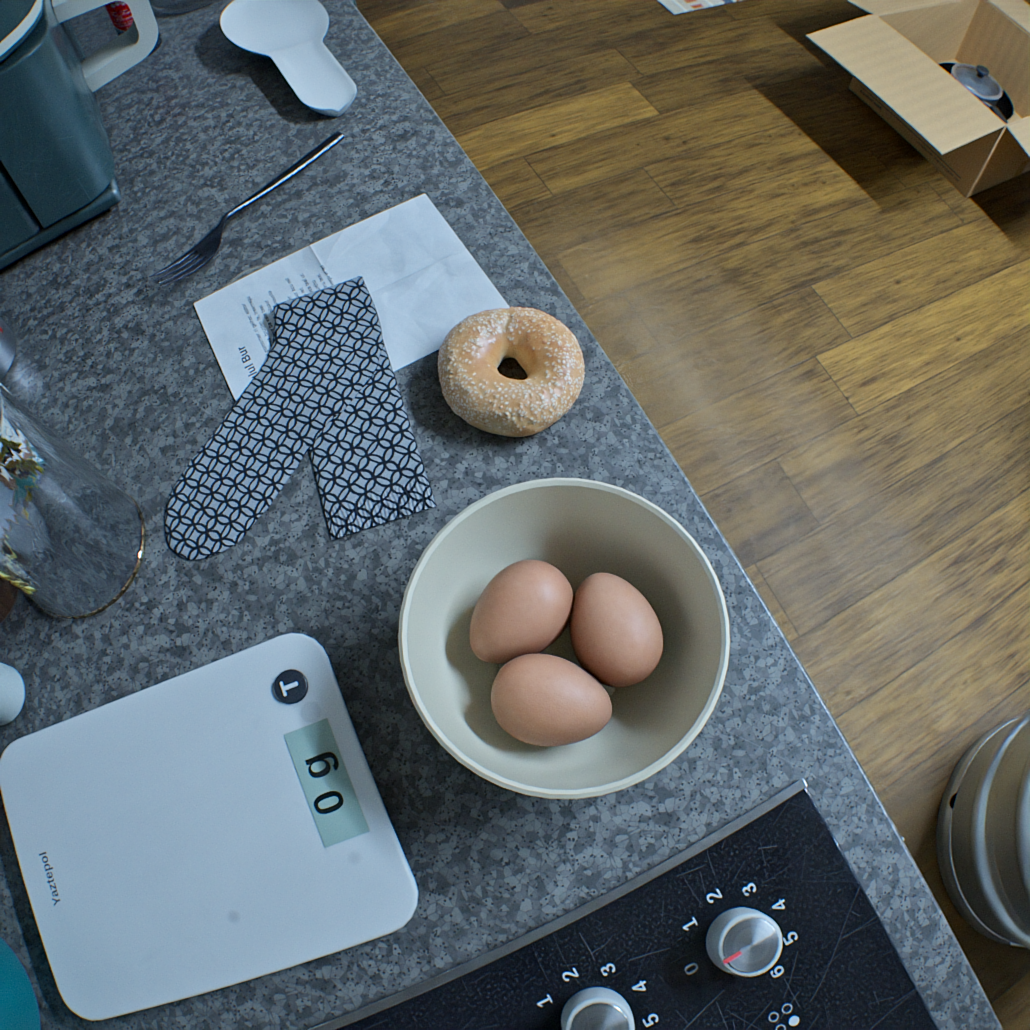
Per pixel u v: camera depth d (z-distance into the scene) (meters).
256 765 0.379
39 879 0.349
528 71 1.911
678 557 0.385
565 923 0.362
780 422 1.506
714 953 0.342
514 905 0.372
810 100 1.896
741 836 0.379
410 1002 0.346
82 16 0.675
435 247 0.525
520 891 0.374
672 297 1.617
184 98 0.601
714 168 1.773
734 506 1.438
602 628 0.367
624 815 0.390
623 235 1.681
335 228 0.535
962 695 1.300
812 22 2.058
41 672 0.411
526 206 1.713
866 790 0.393
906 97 1.569
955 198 1.773
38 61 0.404
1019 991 1.085
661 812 0.390
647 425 0.475
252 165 0.563
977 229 1.734
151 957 0.338
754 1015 0.342
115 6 0.569
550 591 0.376
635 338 1.575
